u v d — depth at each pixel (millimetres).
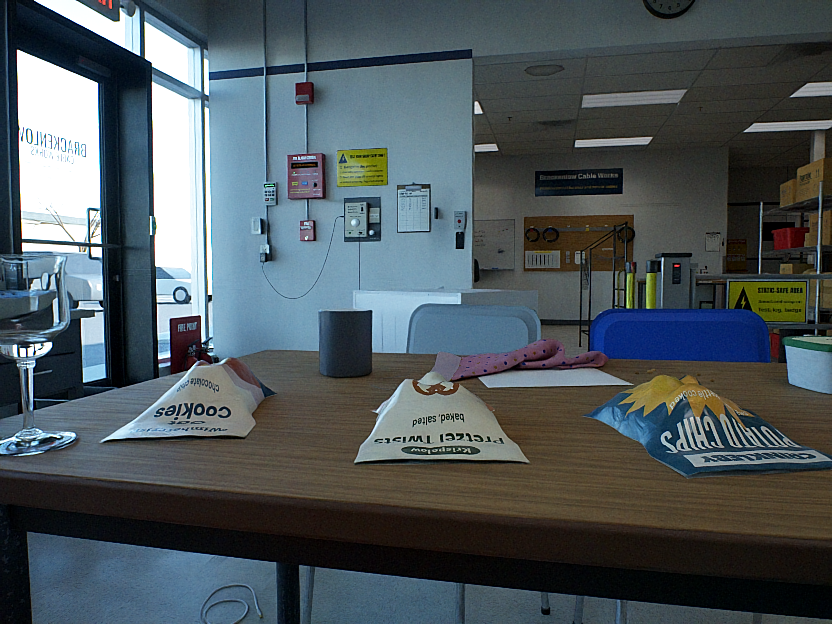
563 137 9352
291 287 4207
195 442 533
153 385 812
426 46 3905
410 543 383
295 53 4105
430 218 3963
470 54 3846
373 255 4063
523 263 10780
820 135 8718
